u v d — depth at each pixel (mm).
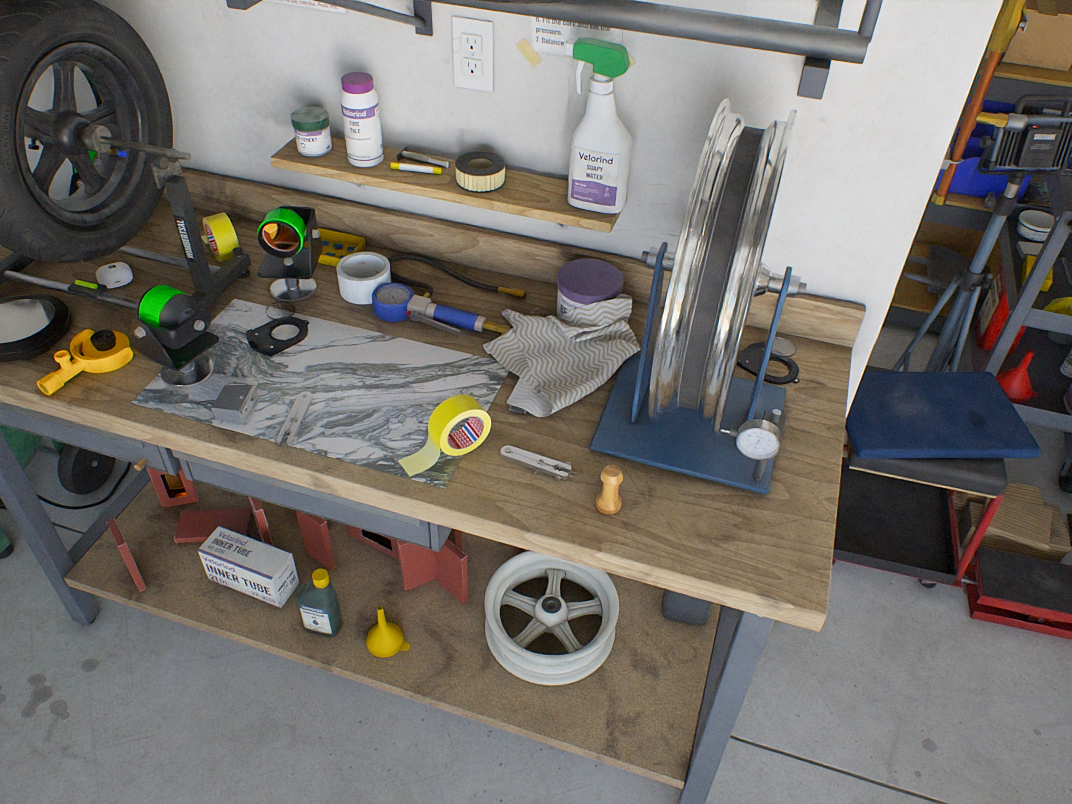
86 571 1957
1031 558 2183
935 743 1924
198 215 1792
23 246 1337
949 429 1984
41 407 1401
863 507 2329
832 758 1893
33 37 1233
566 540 1201
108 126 1501
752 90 1322
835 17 905
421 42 1441
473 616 1898
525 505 1245
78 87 1734
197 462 1371
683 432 1340
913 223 1376
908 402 2048
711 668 1822
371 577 1966
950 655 2088
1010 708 1991
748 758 1888
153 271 1642
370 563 1994
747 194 1002
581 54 1275
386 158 1533
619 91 1389
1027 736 1942
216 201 1781
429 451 1303
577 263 1545
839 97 1288
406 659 1817
